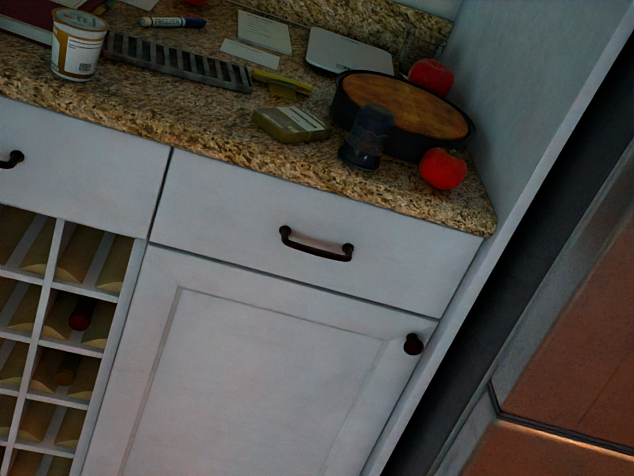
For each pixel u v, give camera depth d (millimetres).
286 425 1293
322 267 1118
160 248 1099
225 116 1059
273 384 1245
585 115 1010
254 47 1342
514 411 1009
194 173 1036
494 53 1279
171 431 1297
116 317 1189
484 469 1064
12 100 981
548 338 948
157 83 1076
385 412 1270
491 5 1366
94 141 1010
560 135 981
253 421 1287
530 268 1033
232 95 1130
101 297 1175
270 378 1239
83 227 1263
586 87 949
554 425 1023
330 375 1236
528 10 1191
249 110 1104
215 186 1046
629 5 901
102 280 1188
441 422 1177
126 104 988
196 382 1241
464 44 1451
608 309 923
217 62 1187
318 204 1062
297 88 1210
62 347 1225
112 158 1023
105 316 1282
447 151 1069
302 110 1125
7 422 1336
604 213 899
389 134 1047
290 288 1138
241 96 1138
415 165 1135
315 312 1161
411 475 1237
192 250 1101
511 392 997
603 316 928
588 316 928
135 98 1012
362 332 1182
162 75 1105
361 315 1165
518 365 994
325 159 1049
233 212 1068
